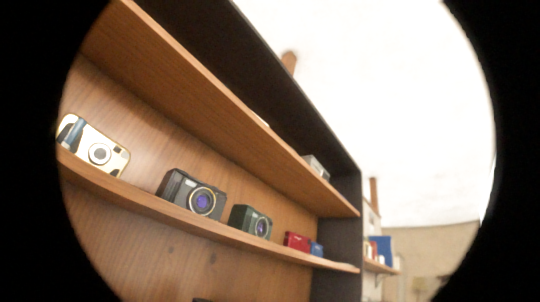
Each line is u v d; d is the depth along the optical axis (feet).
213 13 1.575
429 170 6.907
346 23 3.486
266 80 2.093
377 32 3.483
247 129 1.572
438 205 9.381
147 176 1.444
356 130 5.943
